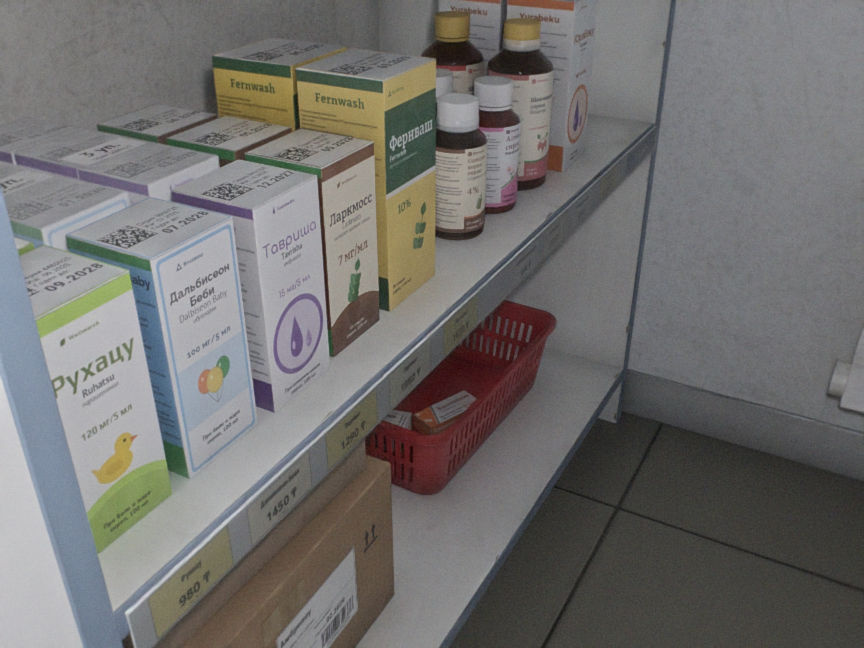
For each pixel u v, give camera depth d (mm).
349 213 487
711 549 926
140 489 385
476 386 1039
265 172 446
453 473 890
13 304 263
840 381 891
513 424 979
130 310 353
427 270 594
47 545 246
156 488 394
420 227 569
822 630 830
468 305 578
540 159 739
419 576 779
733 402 1060
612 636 825
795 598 865
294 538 610
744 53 883
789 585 880
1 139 496
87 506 359
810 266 947
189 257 376
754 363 1031
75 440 344
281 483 423
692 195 977
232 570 554
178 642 523
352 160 477
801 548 926
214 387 414
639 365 1110
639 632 829
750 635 825
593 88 941
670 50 918
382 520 696
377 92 490
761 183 933
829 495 1000
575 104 777
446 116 616
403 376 516
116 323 348
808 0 832
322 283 472
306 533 615
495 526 835
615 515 973
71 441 342
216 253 391
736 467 1046
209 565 386
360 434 485
